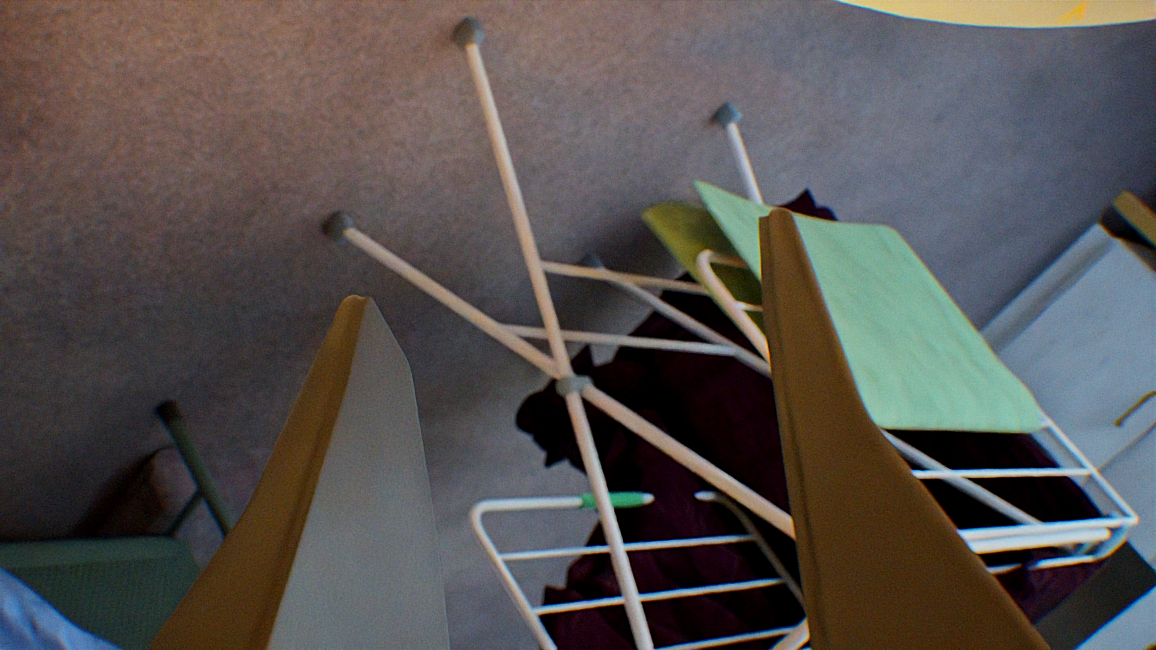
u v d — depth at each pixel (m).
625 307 2.394
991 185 2.758
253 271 1.834
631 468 1.989
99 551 1.783
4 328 1.685
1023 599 1.519
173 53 1.505
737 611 1.942
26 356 1.740
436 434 2.391
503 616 3.146
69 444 1.911
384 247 1.936
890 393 1.475
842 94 2.238
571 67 1.852
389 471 0.148
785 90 2.147
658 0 1.840
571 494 2.848
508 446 2.556
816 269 1.600
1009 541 1.473
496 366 2.324
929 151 2.526
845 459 0.116
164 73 1.519
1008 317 3.275
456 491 2.584
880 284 1.710
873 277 1.714
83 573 1.744
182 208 1.684
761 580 2.050
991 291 3.165
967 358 1.700
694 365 2.123
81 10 1.409
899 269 1.780
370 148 1.771
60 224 1.606
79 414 1.874
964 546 0.107
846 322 1.534
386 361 0.153
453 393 2.319
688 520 1.944
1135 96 2.782
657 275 2.368
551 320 1.579
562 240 2.144
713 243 1.564
